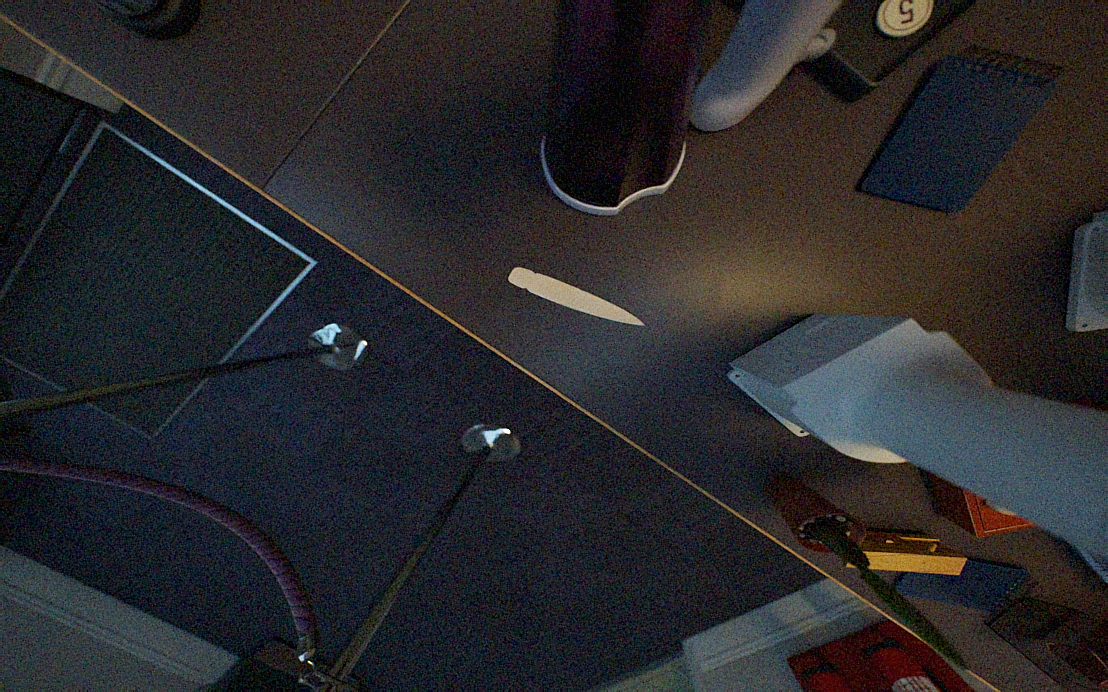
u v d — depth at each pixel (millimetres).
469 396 1286
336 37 214
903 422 160
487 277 257
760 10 131
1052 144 210
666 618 1598
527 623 1667
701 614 1576
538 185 234
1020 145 211
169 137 1059
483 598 1629
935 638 162
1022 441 119
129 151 1075
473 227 246
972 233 228
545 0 202
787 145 218
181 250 1168
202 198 1108
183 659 1770
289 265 1161
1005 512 249
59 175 1116
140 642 1733
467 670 1812
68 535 1665
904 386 172
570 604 1607
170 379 734
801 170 222
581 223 241
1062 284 234
